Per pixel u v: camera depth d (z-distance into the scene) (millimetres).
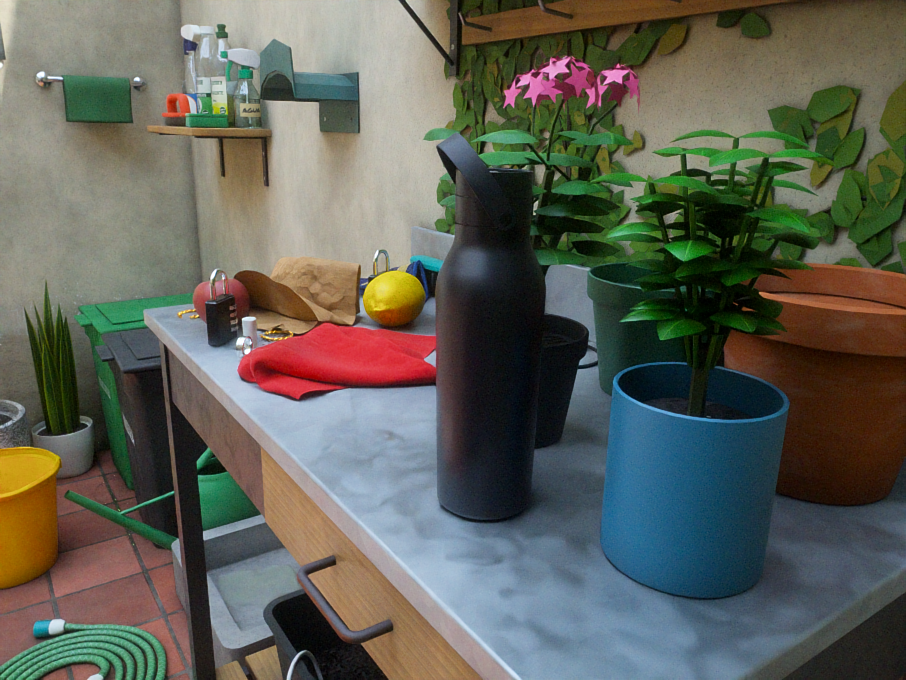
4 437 1909
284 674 1150
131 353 1766
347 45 1357
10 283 2149
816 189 654
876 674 500
